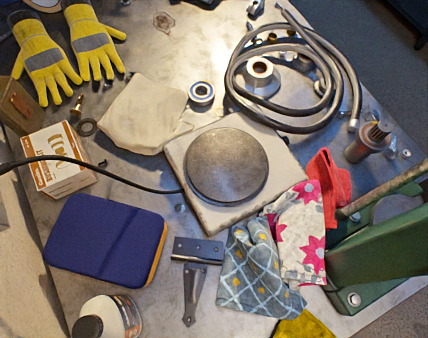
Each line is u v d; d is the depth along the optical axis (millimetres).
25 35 679
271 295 483
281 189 540
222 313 505
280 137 584
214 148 556
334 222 495
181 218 566
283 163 560
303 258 483
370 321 506
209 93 660
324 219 509
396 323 1323
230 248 535
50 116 645
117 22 756
